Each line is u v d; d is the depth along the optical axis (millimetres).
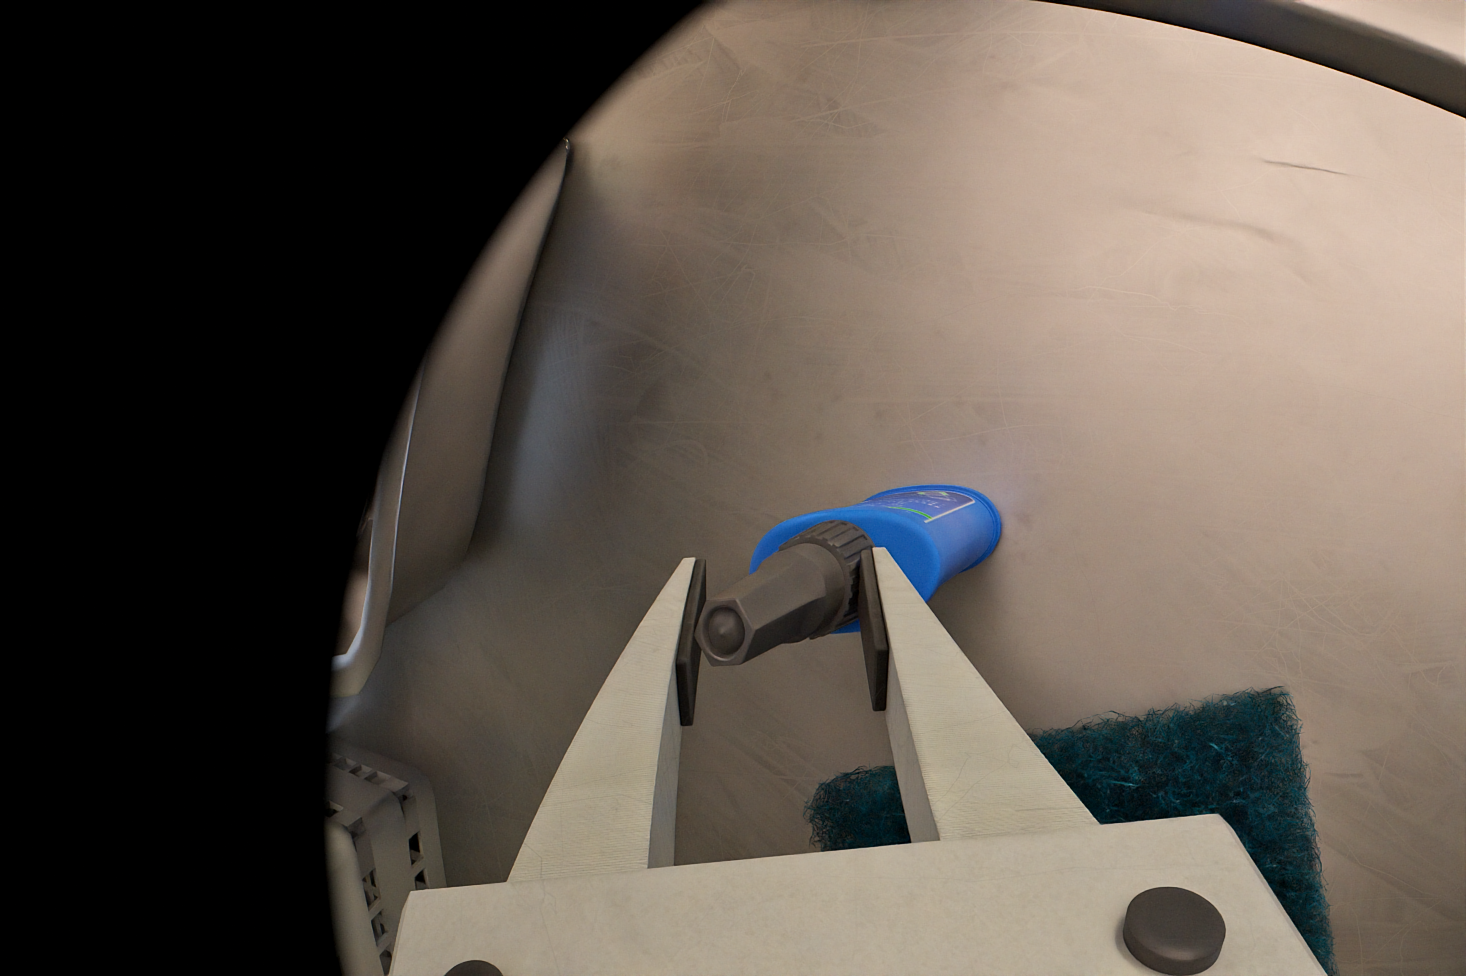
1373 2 153
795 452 185
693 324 164
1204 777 221
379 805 155
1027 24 152
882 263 172
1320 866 248
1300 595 222
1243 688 229
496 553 169
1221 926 55
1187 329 193
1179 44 163
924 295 178
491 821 196
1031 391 192
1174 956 52
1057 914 54
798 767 214
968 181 168
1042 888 55
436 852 190
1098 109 167
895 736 111
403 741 177
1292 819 229
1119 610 216
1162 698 226
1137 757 229
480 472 150
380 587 110
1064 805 96
